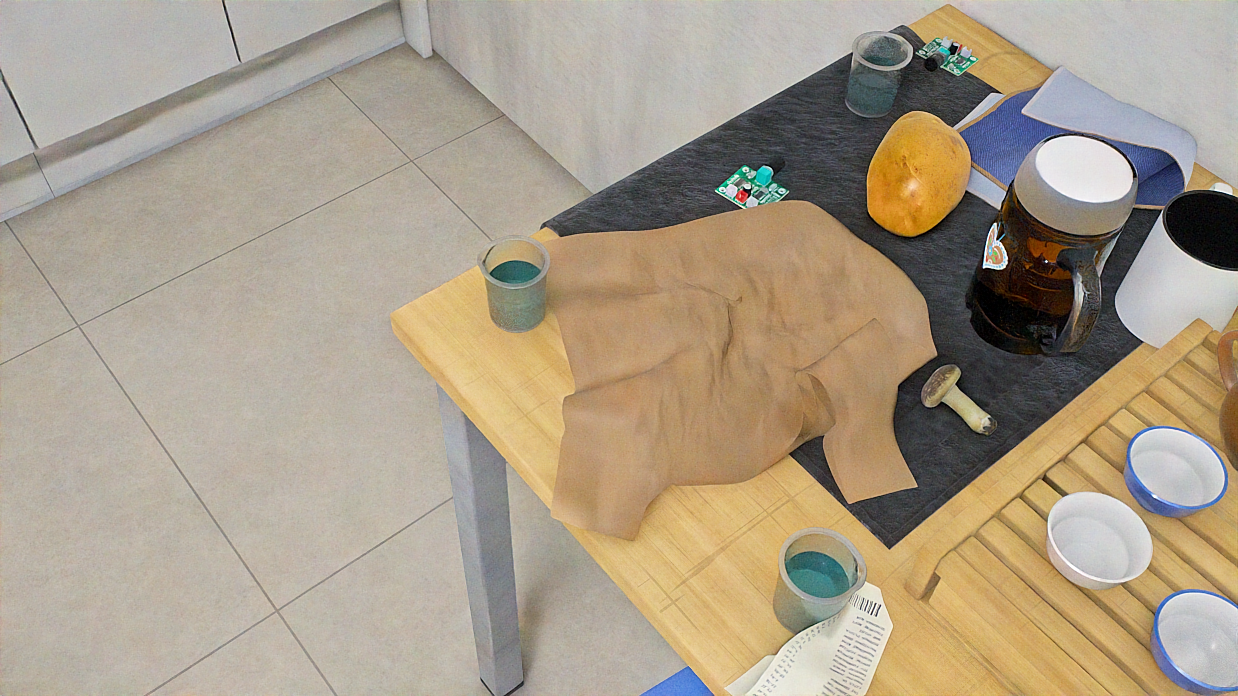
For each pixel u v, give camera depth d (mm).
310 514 1624
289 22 1971
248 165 2033
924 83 1105
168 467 1662
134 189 1989
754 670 751
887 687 749
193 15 1846
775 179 1020
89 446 1679
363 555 1589
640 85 1734
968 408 859
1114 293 953
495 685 1429
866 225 991
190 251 1909
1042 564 743
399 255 1920
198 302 1845
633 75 1736
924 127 956
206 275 1879
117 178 2003
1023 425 871
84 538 1591
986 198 1012
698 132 1676
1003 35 1170
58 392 1733
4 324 1806
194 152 2048
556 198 2011
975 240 984
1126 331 930
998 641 735
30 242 1908
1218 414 824
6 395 1727
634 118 1793
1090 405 890
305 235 1939
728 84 1565
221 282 1871
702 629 769
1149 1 1029
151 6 1790
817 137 1055
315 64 2148
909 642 768
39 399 1724
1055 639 713
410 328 912
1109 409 811
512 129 2112
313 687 1476
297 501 1636
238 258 1903
